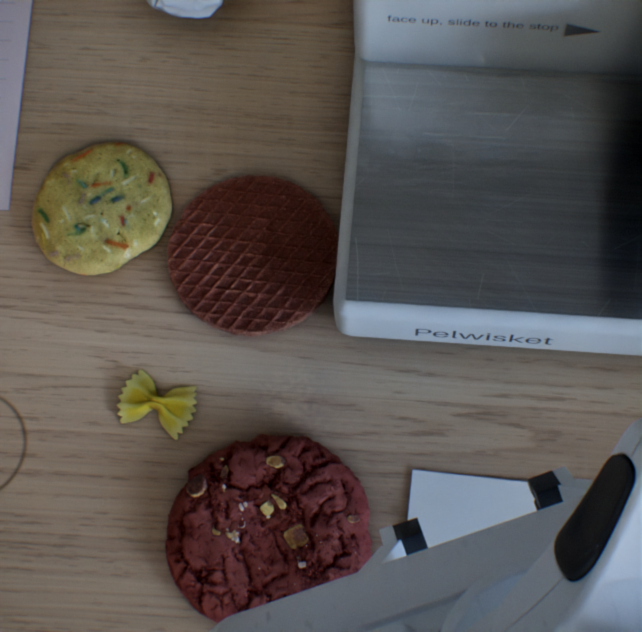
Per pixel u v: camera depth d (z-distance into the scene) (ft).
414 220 2.103
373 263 2.082
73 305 2.242
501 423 2.150
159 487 2.137
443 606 1.353
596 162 2.123
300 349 2.203
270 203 2.267
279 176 2.304
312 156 2.314
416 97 2.171
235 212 2.266
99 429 2.172
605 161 2.123
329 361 2.194
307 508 2.070
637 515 1.030
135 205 2.253
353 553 2.050
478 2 2.001
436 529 2.093
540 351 2.186
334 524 2.059
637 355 2.178
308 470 2.093
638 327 2.042
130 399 2.175
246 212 2.264
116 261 2.237
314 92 2.353
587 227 2.088
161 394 2.187
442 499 2.109
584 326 2.049
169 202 2.273
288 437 2.126
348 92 2.351
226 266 2.234
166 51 2.390
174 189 2.303
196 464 2.147
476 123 2.153
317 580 2.034
